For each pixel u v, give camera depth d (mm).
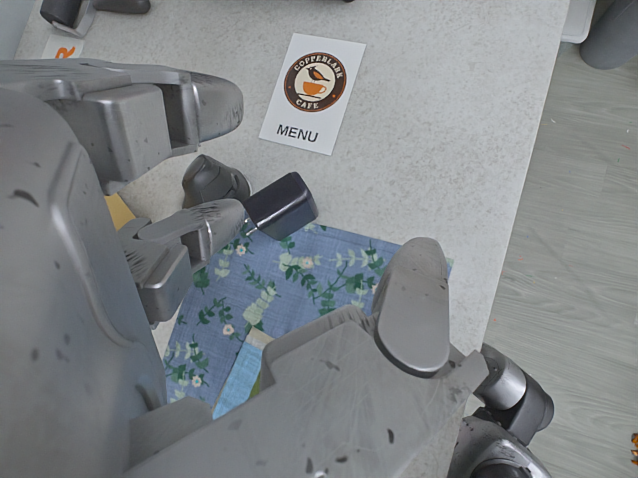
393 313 55
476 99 306
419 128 314
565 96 1123
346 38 341
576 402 1008
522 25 306
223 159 353
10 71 51
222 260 337
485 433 404
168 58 385
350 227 316
